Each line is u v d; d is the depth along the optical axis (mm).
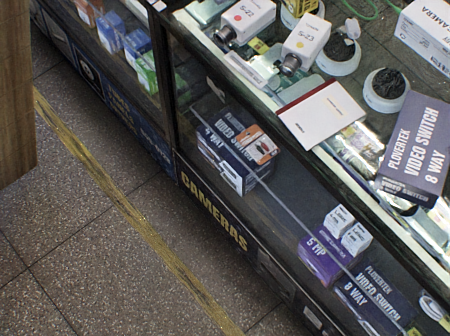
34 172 2465
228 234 2210
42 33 2654
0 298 2257
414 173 1326
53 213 2394
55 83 2635
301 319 2121
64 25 2340
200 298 2260
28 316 2230
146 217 2388
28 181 2449
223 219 2154
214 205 2142
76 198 2420
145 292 2269
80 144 2514
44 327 2215
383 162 1337
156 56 1765
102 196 2423
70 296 2262
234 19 1502
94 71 2351
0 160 2236
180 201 2415
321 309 1912
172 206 2407
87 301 2255
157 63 1791
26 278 2288
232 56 1521
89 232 2363
